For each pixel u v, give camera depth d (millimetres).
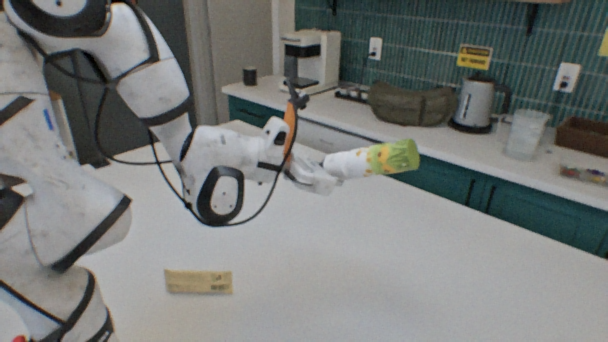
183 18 3241
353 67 2327
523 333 836
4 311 857
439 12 1897
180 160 704
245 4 3422
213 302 894
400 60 2114
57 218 538
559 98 1689
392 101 1670
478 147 1511
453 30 1883
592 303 918
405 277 983
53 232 536
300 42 1960
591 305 912
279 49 2664
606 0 1482
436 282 969
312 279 969
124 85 624
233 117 2307
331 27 2334
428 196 1347
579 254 1081
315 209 1257
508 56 1764
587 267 1033
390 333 828
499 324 856
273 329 830
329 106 1935
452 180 1525
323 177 736
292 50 2011
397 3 2019
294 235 1129
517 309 896
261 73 3816
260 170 739
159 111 653
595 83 1589
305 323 846
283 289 936
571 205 1269
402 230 1164
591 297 935
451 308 894
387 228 1171
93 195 568
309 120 1933
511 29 1721
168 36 3190
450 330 838
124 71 614
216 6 3220
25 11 493
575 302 920
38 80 548
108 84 615
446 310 888
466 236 1144
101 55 611
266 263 1018
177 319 848
